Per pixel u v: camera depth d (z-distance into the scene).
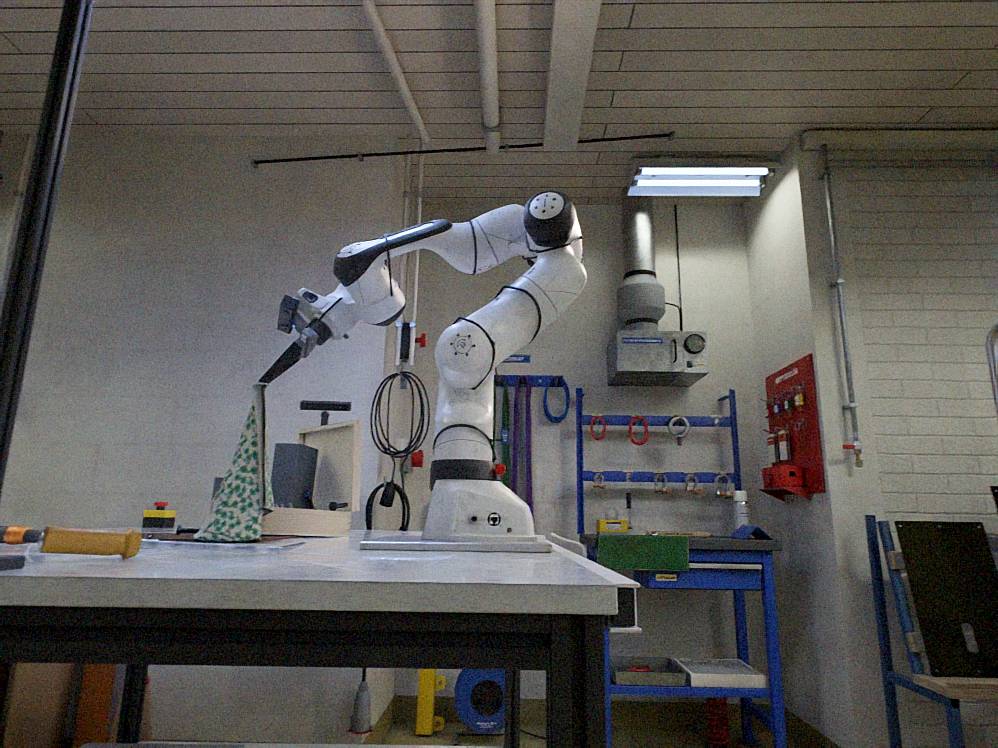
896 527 2.199
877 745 2.258
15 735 2.146
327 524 1.450
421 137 2.753
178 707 2.347
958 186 2.731
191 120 2.771
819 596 2.535
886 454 2.485
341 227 2.764
